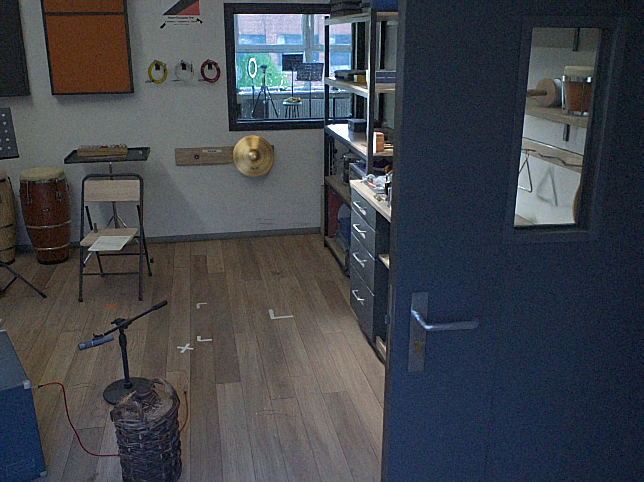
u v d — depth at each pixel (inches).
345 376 127.91
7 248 188.10
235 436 108.51
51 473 98.80
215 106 201.00
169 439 92.52
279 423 112.28
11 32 179.31
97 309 159.36
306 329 148.55
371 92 142.57
